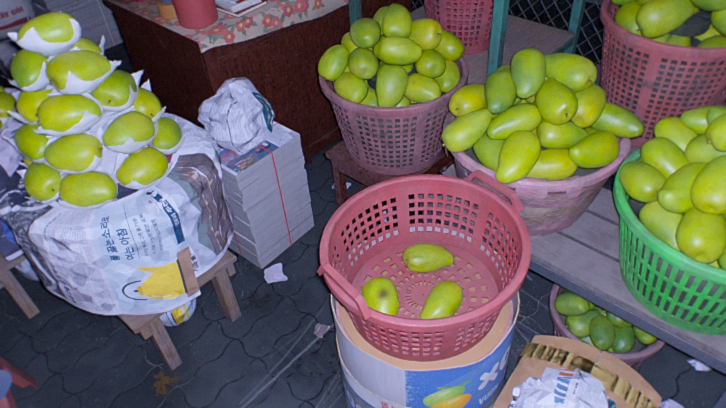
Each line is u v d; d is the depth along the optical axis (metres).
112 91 1.304
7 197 1.407
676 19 1.481
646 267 1.238
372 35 1.635
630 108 1.715
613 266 1.441
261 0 1.975
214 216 1.522
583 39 3.224
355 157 1.876
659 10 1.479
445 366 1.245
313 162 2.521
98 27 3.395
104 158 1.377
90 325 1.922
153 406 1.686
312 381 1.717
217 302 1.964
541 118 1.372
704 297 1.163
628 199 1.396
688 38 1.620
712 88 1.587
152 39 2.039
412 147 1.755
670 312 1.268
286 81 2.165
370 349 1.288
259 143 1.839
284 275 2.035
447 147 1.406
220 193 1.547
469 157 1.413
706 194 1.064
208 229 1.521
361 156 1.836
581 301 1.553
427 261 1.392
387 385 1.284
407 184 1.419
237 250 2.121
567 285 1.460
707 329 1.254
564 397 1.208
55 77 1.210
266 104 1.831
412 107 1.607
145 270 1.404
